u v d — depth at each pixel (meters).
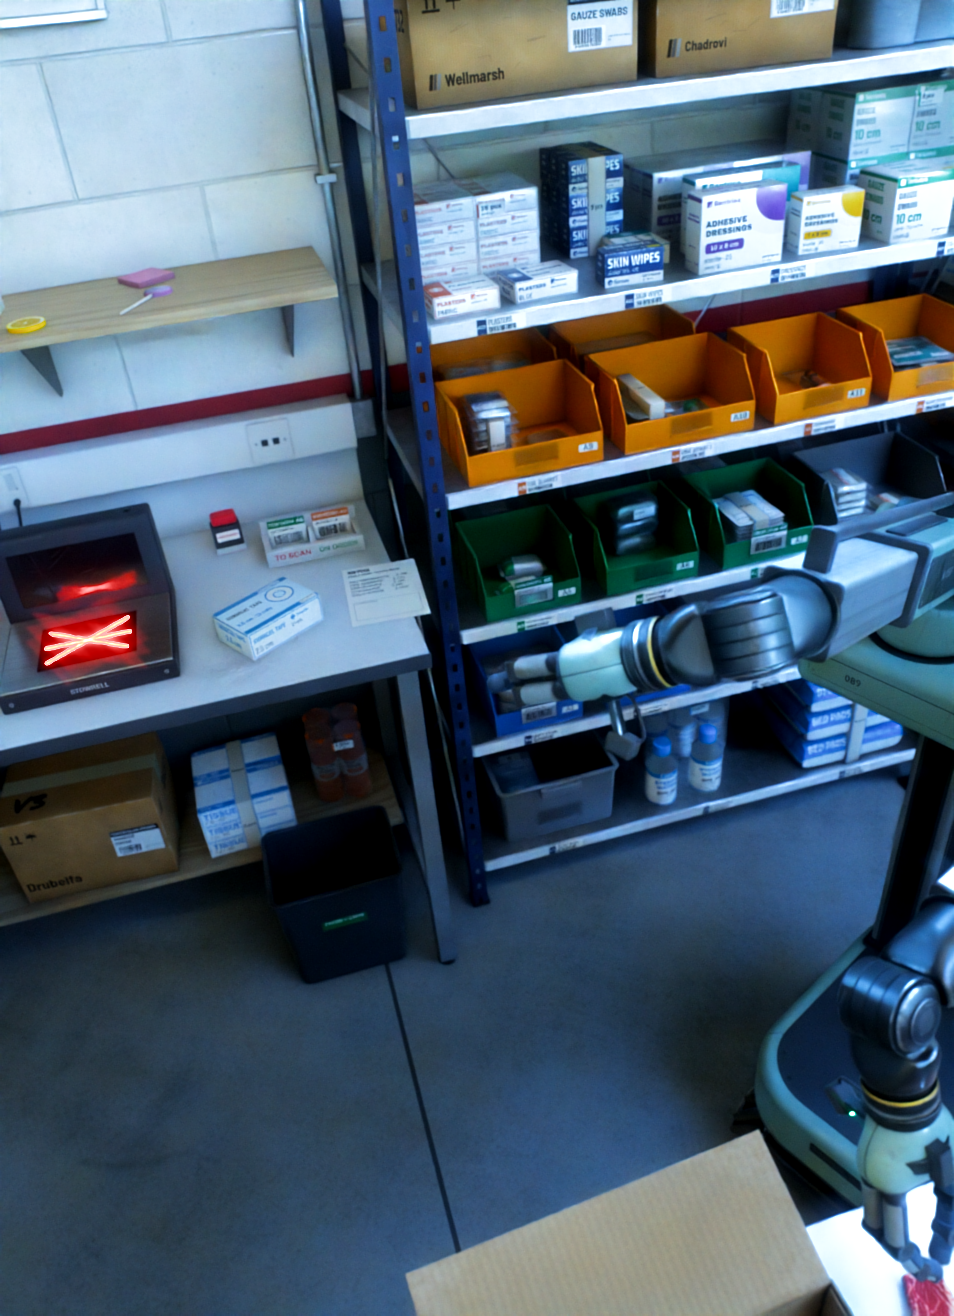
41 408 1.997
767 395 1.919
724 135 2.054
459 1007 2.217
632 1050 2.099
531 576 2.047
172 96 1.764
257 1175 1.950
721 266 1.723
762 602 0.746
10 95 1.701
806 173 1.894
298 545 2.043
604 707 2.224
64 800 2.208
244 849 2.373
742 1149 0.837
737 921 2.341
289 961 2.357
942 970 0.774
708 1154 0.834
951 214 1.833
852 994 0.780
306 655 1.782
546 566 2.146
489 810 2.503
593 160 1.779
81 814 2.180
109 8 1.671
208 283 1.796
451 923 2.235
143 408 2.049
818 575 0.839
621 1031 2.136
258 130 1.829
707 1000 2.179
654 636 0.800
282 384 2.097
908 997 0.751
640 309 2.161
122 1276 1.817
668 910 2.383
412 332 1.622
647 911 2.385
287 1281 1.788
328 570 2.019
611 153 1.799
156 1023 2.251
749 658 0.749
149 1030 2.237
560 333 2.070
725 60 1.569
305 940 2.195
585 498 2.134
